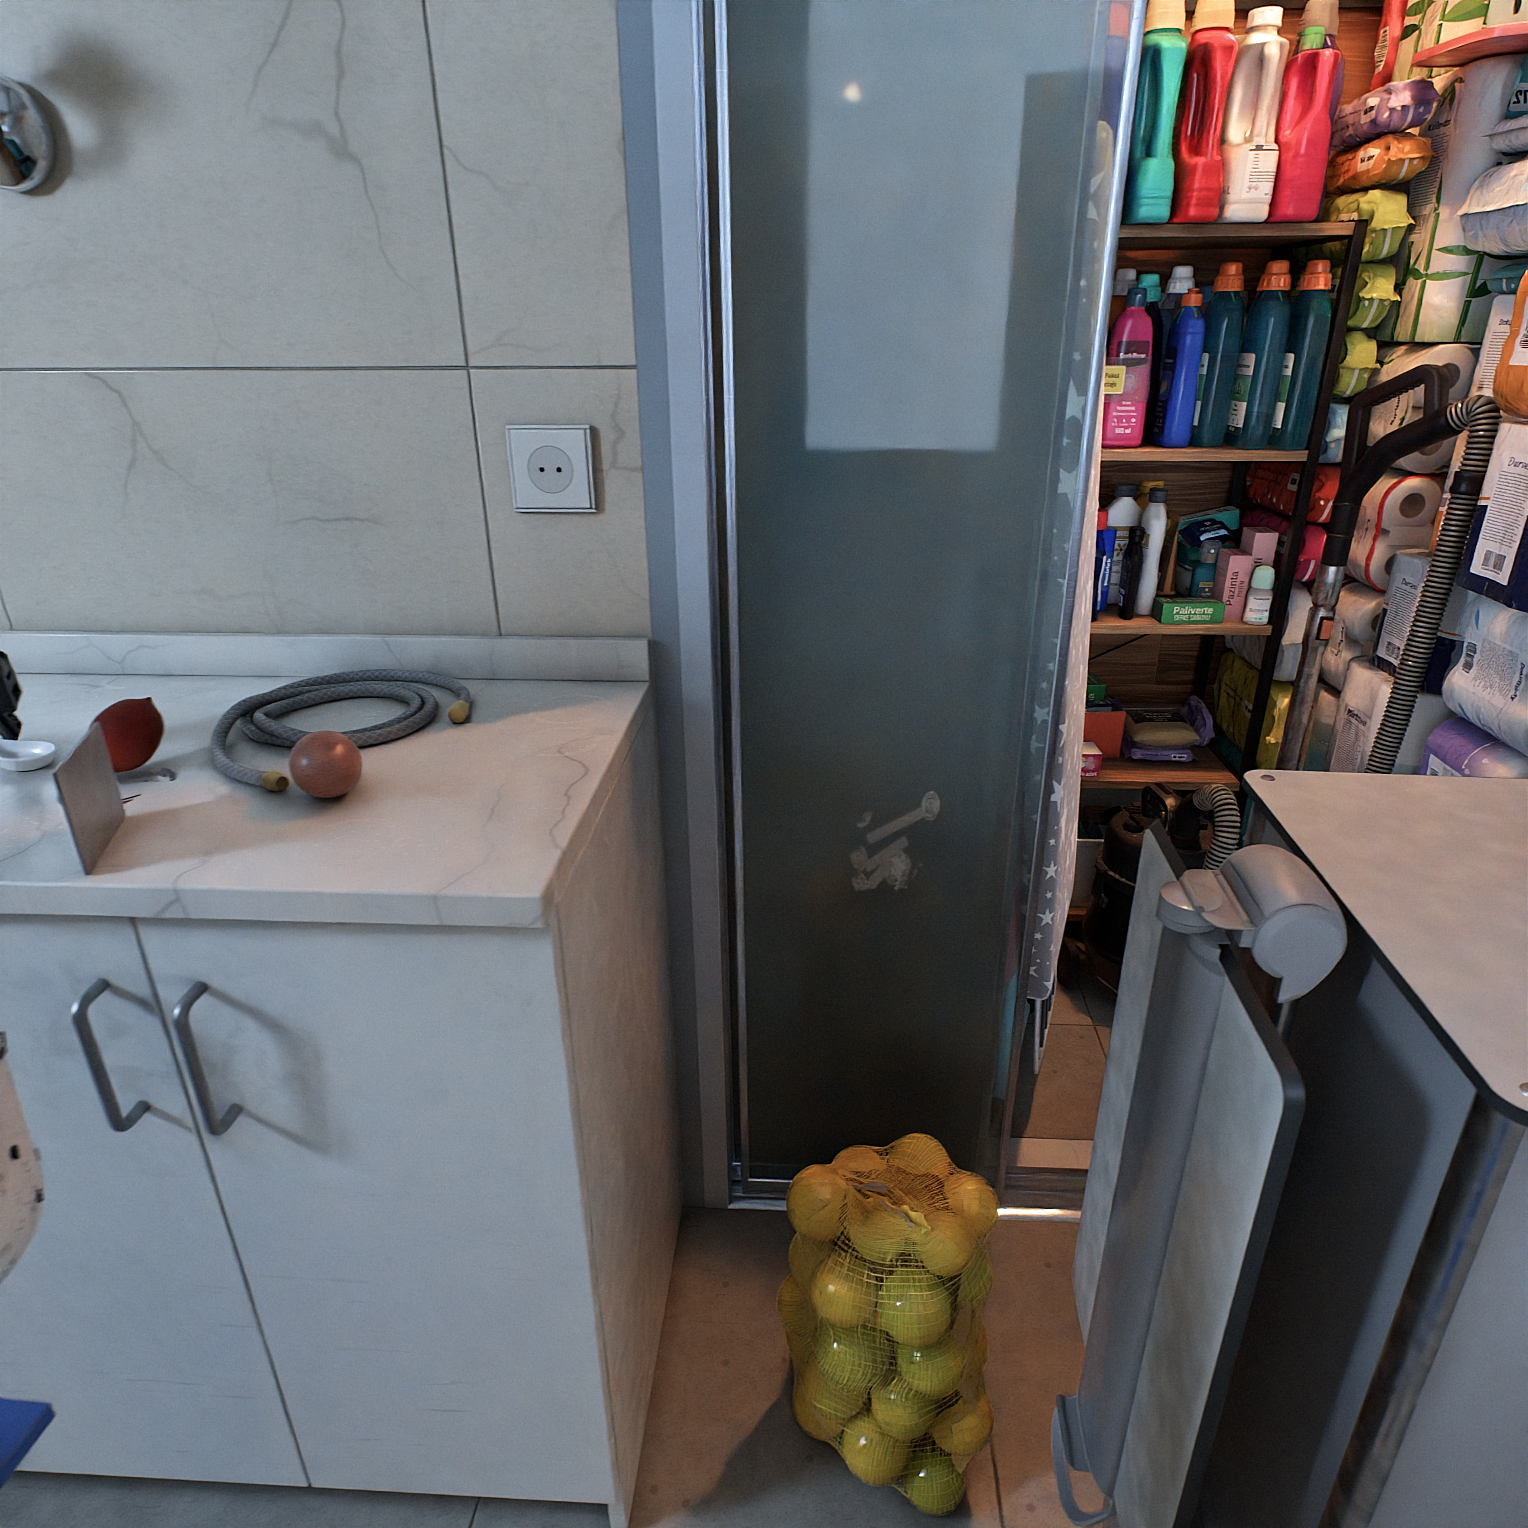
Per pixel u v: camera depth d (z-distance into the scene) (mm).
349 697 1121
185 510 1138
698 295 1016
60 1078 859
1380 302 1668
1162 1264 782
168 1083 855
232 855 791
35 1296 978
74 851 799
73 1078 858
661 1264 1338
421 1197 894
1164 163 1547
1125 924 1844
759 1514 1140
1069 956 1996
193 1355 1001
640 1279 1179
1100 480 2119
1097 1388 906
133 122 983
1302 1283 763
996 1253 1458
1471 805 827
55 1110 875
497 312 1035
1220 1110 672
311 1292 953
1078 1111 1721
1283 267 1659
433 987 797
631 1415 1136
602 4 922
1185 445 1779
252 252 1024
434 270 1022
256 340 1059
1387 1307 642
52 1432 1067
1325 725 1898
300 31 944
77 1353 1010
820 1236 1066
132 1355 1007
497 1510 1145
